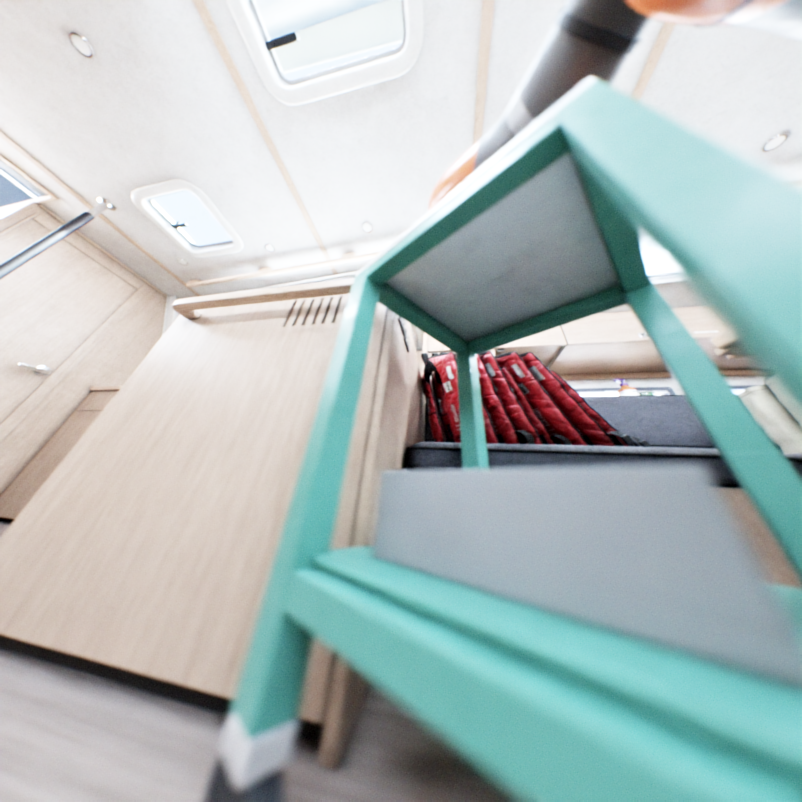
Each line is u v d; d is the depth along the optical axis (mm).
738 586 110
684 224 135
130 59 912
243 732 180
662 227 145
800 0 275
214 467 436
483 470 210
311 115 1018
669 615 119
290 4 1370
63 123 1091
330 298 652
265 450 436
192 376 581
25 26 859
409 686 126
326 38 1524
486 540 185
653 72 863
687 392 347
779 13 287
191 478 433
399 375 613
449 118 1000
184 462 454
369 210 1344
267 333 617
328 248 1570
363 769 237
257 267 1741
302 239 1525
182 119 1054
